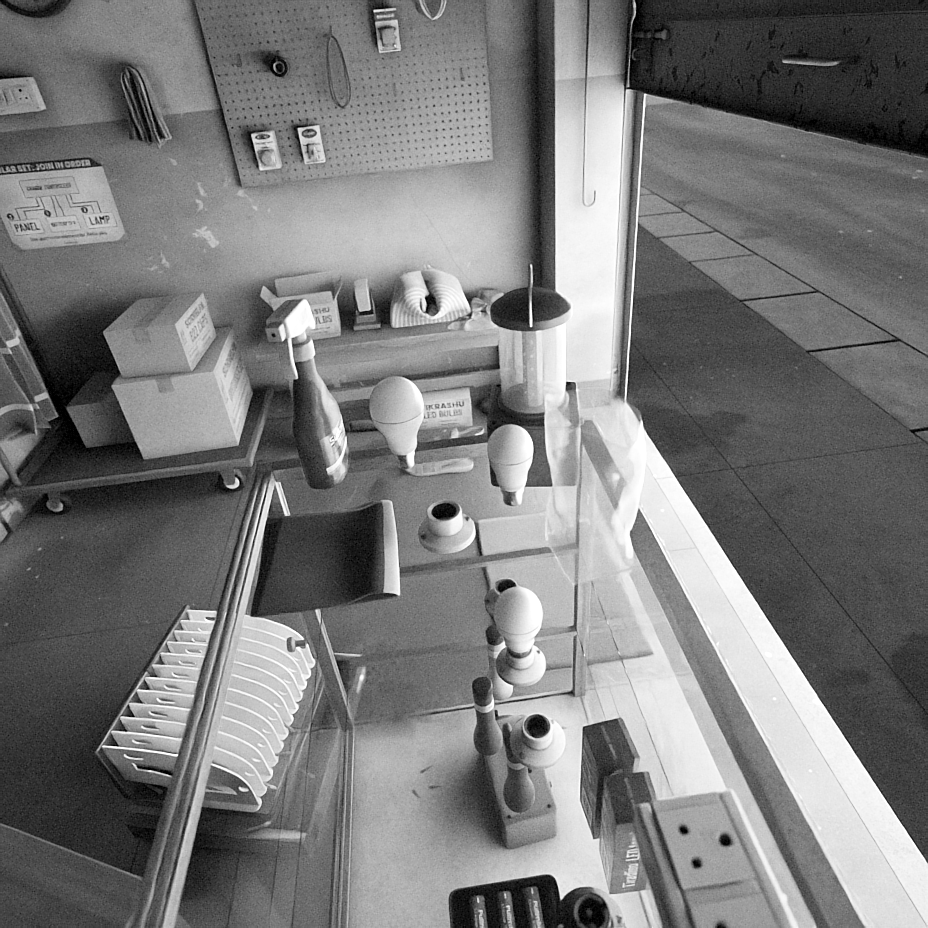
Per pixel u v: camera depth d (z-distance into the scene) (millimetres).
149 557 2061
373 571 634
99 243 2279
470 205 2362
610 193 2153
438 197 2333
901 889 1141
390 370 2696
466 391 2550
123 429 2314
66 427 2493
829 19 1082
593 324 2414
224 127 2126
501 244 2456
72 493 2403
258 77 2038
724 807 397
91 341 2473
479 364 2729
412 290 2267
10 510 2227
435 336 2286
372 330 2353
